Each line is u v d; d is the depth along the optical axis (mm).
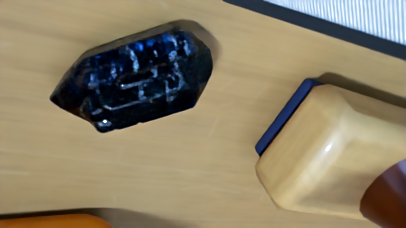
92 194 135
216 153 142
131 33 111
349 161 128
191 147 137
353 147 126
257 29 122
